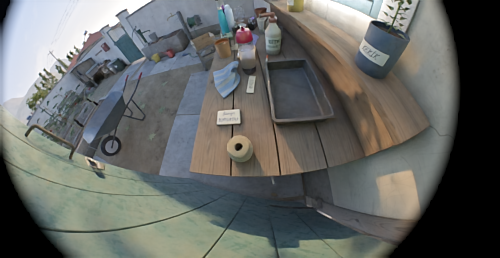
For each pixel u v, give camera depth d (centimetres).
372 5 15.3
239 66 63.3
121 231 8.7
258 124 39.1
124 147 137.6
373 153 17.5
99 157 132.4
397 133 7.9
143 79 264.7
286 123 34.8
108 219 9.5
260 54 66.1
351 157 22.1
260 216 34.5
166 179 60.3
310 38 50.1
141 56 378.8
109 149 118.7
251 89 49.5
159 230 14.0
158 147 127.4
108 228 7.6
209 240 15.5
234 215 33.4
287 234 19.5
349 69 19.5
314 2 40.8
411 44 7.9
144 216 16.6
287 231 21.3
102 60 394.1
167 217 20.4
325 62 41.6
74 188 10.2
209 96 54.0
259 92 48.2
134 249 6.6
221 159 34.1
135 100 212.0
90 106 234.2
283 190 72.0
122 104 134.2
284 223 27.4
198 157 36.2
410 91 9.5
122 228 9.6
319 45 43.6
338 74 34.2
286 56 59.3
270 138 34.7
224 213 33.9
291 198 65.9
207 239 15.8
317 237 15.0
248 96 48.3
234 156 27.9
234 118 42.2
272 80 50.0
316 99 37.8
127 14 269.5
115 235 7.2
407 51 9.2
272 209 44.8
